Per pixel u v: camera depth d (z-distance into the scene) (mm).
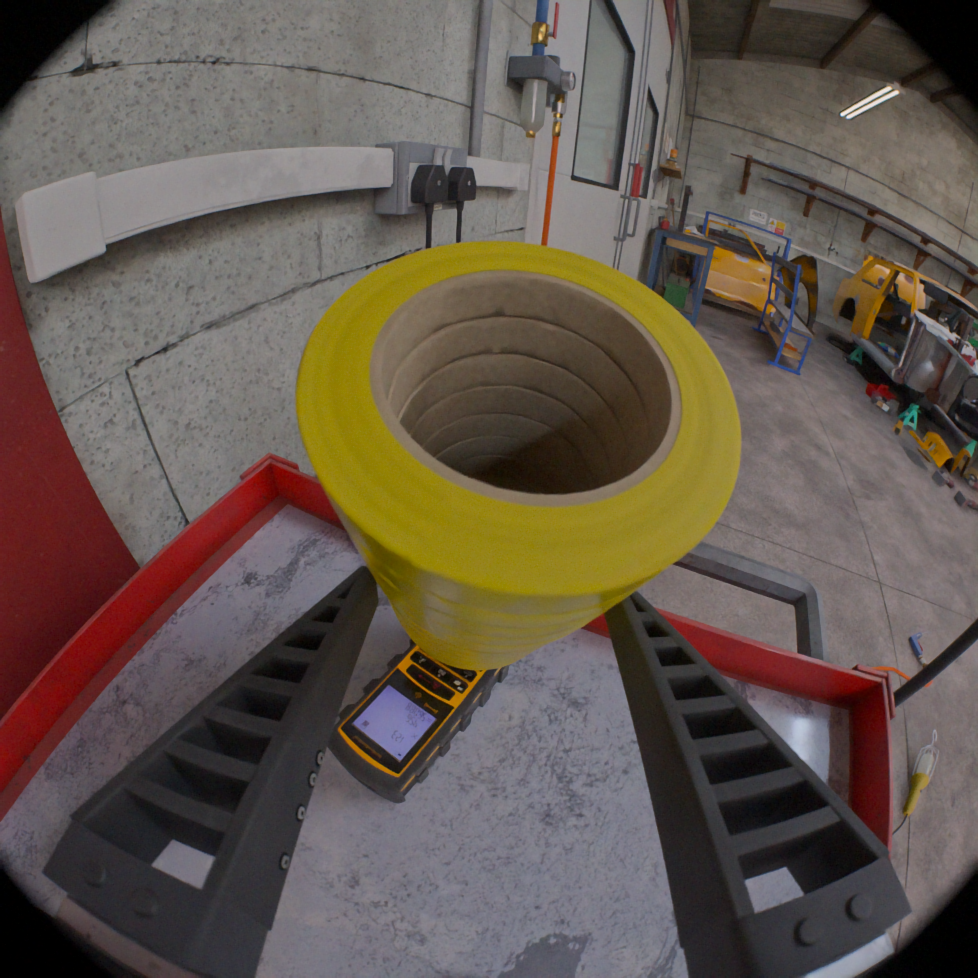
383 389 63
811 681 195
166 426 288
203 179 204
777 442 2247
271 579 249
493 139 573
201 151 209
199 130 196
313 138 295
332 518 292
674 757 62
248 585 243
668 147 3395
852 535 1651
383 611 241
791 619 1287
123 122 141
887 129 3209
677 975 92
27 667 179
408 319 74
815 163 4316
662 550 55
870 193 4085
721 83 4200
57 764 123
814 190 4503
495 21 408
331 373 63
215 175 210
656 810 64
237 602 232
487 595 53
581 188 1101
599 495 58
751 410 2533
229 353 326
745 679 215
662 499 59
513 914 122
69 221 132
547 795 167
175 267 241
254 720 63
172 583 227
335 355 65
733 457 64
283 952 94
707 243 3064
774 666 201
